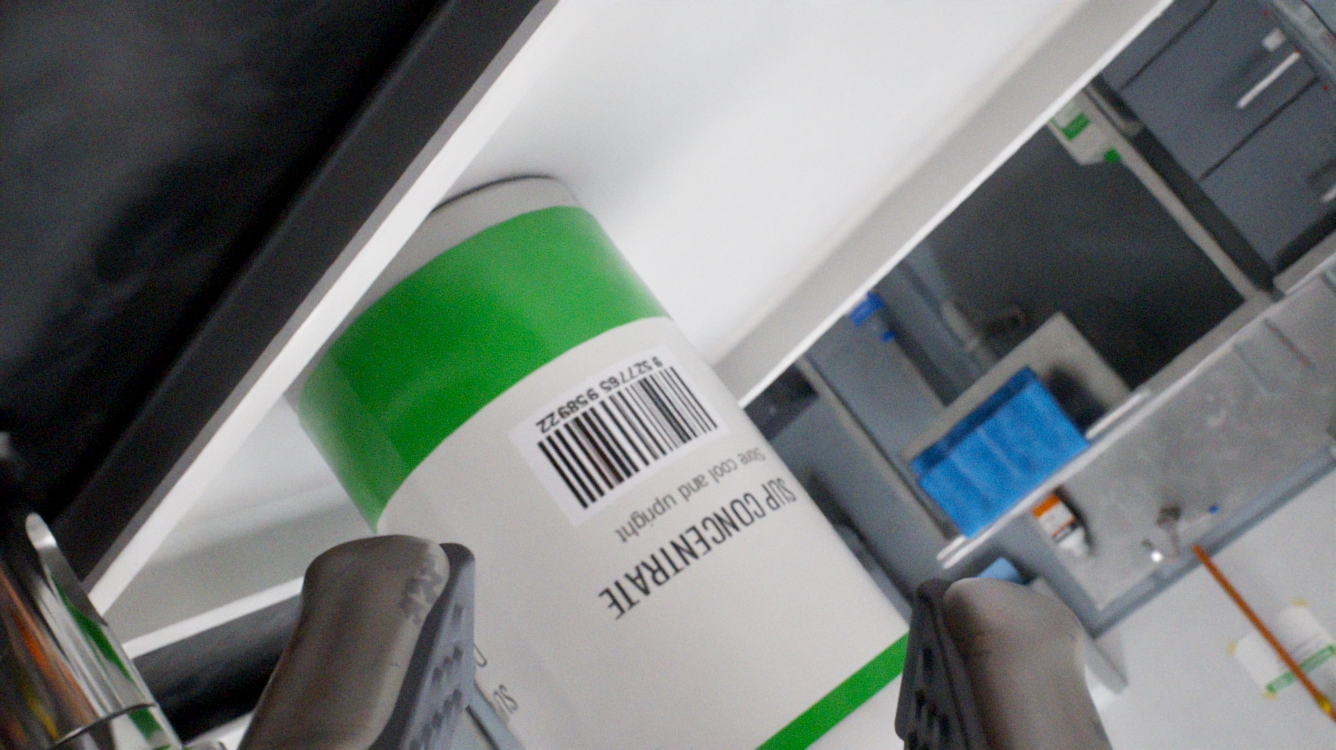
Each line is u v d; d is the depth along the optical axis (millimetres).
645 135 408
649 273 510
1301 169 2824
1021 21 545
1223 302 3574
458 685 129
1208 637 3713
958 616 123
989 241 3839
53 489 365
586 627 334
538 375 346
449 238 356
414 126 297
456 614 123
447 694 121
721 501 344
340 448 365
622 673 331
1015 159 3774
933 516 3481
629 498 338
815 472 4184
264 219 322
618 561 335
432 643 116
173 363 343
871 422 4079
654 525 337
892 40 473
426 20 293
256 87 280
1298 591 3590
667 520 338
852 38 448
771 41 410
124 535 346
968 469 3296
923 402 3995
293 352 314
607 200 430
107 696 299
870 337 4043
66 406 335
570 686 336
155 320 328
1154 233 3631
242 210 314
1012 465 3242
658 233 482
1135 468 3729
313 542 468
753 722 325
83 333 313
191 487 340
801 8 404
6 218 264
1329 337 3460
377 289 353
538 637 339
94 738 293
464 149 288
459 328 349
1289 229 2851
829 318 634
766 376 653
